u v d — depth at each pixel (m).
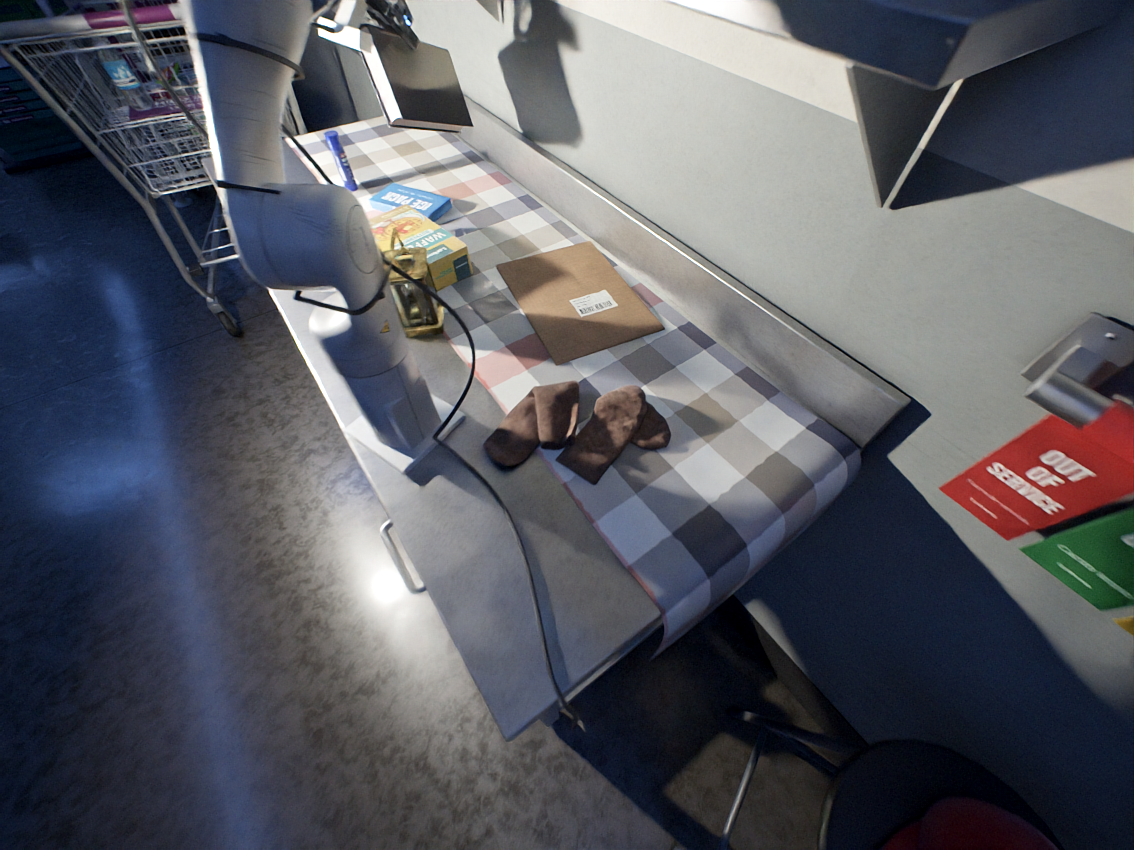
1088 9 0.288
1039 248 0.419
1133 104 0.340
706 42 0.580
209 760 1.142
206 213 2.603
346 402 0.690
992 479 0.481
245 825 1.071
